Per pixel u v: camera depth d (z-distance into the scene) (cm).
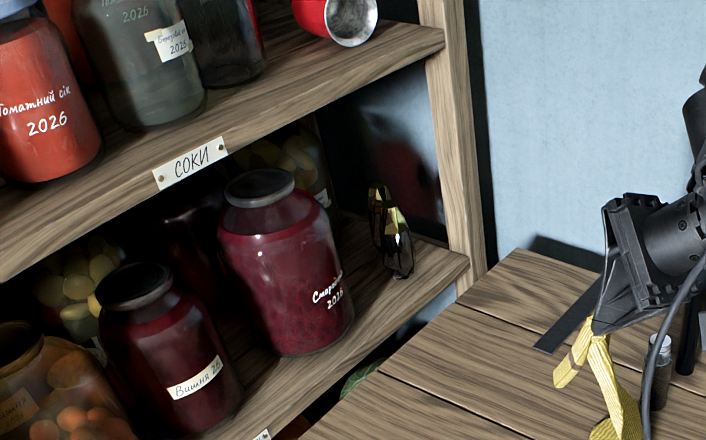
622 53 89.2
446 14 87.3
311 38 86.5
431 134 115.0
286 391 92.7
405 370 89.8
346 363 97.9
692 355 87.1
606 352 66.9
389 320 103.2
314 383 93.8
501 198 116.7
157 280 75.4
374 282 109.8
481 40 98.2
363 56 81.1
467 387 87.7
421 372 89.6
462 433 82.4
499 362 91.0
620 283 61.8
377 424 83.2
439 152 103.2
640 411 85.1
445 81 93.9
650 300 57.8
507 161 110.8
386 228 102.9
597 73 92.9
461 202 107.8
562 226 114.1
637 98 92.5
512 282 103.1
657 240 56.2
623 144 98.3
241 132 68.6
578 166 104.7
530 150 107.1
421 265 113.1
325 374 95.1
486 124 108.0
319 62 80.0
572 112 98.9
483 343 93.5
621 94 93.3
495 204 118.3
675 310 42.2
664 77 88.6
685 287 41.8
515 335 94.7
